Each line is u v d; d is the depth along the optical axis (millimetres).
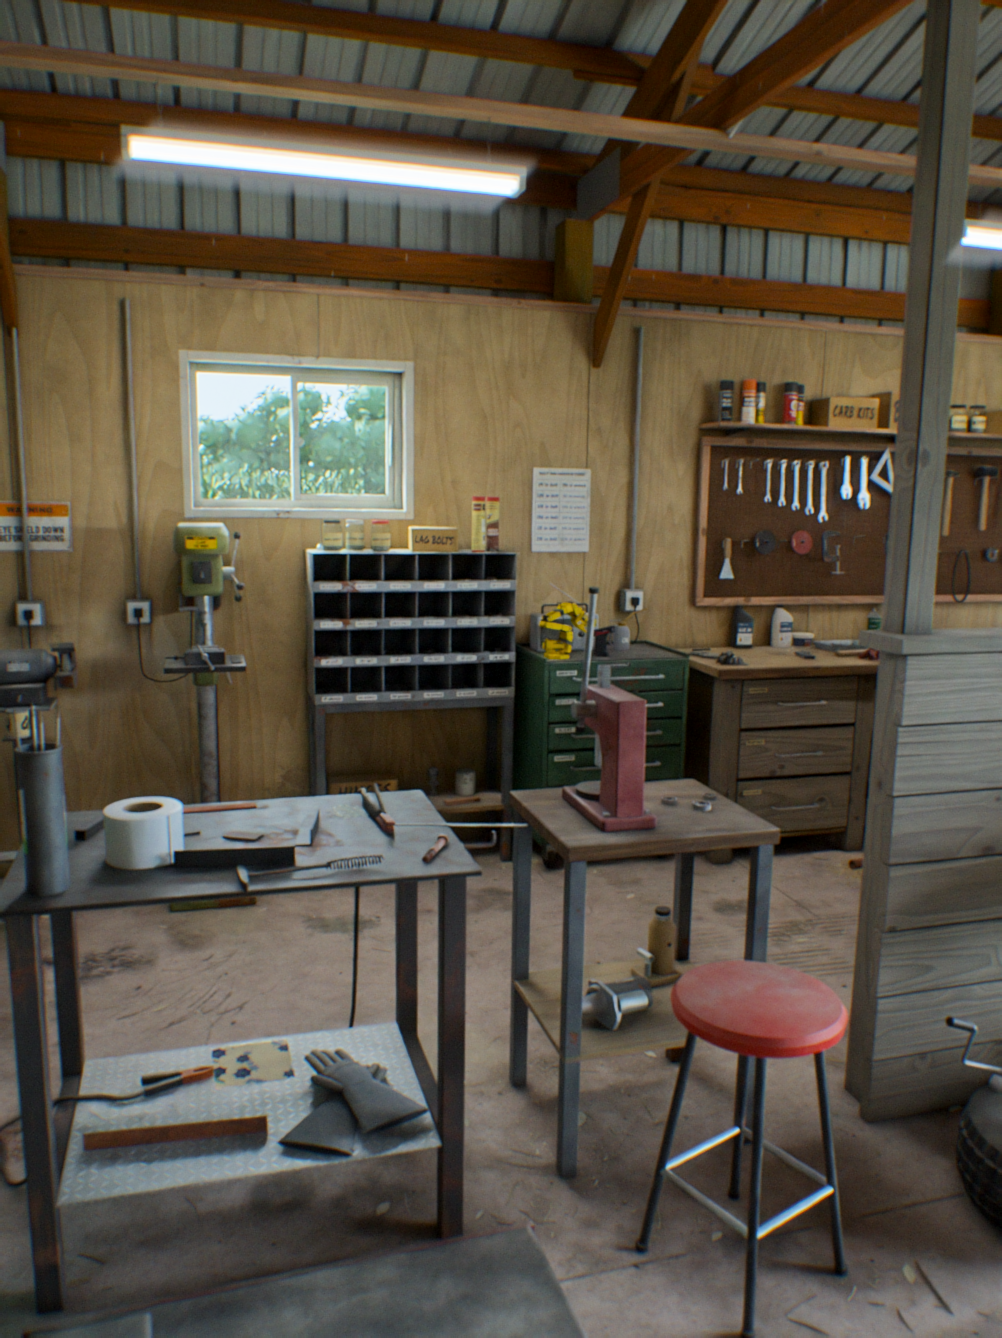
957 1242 2234
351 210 4420
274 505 4414
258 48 3762
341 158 3081
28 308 3960
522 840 2697
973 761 2563
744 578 5003
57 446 4071
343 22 3594
